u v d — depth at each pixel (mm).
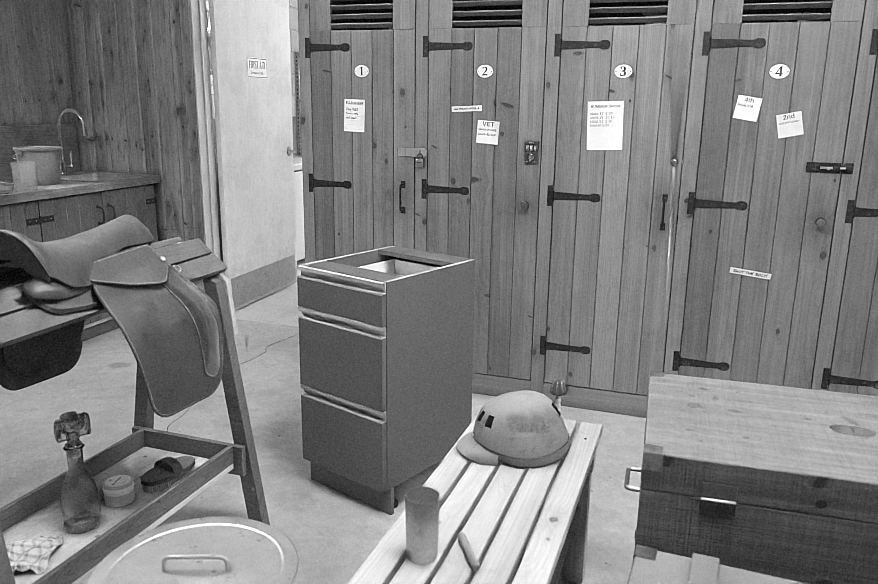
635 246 3282
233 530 1735
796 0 3383
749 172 3065
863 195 2948
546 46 3219
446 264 2710
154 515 2097
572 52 3188
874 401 1947
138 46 4591
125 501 2179
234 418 2425
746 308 3187
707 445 1683
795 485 1572
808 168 2976
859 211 2963
